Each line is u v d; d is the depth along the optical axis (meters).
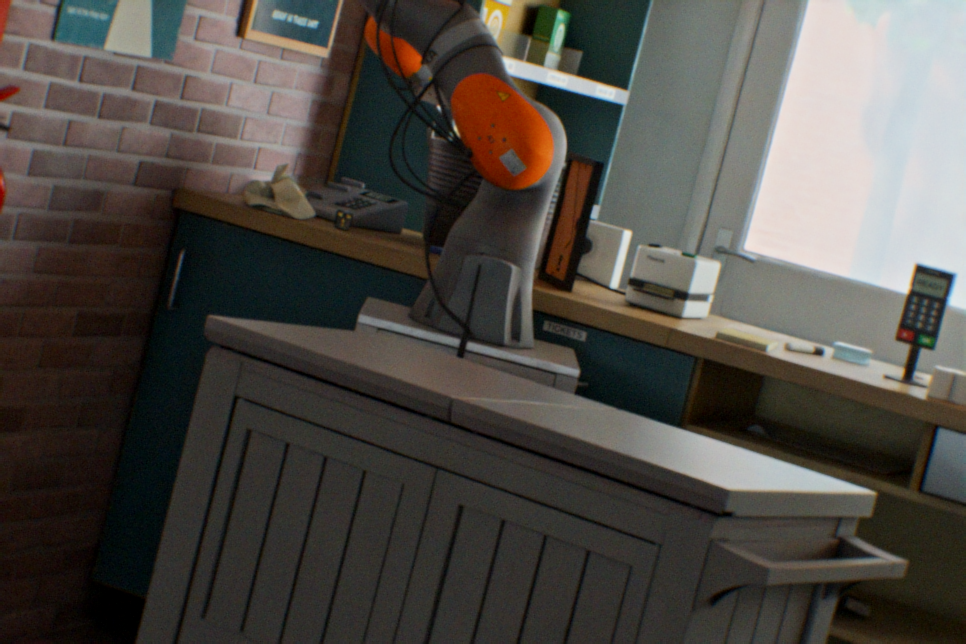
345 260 5.616
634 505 3.583
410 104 5.010
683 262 5.635
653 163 7.905
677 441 3.905
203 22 5.629
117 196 5.484
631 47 7.521
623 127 7.935
